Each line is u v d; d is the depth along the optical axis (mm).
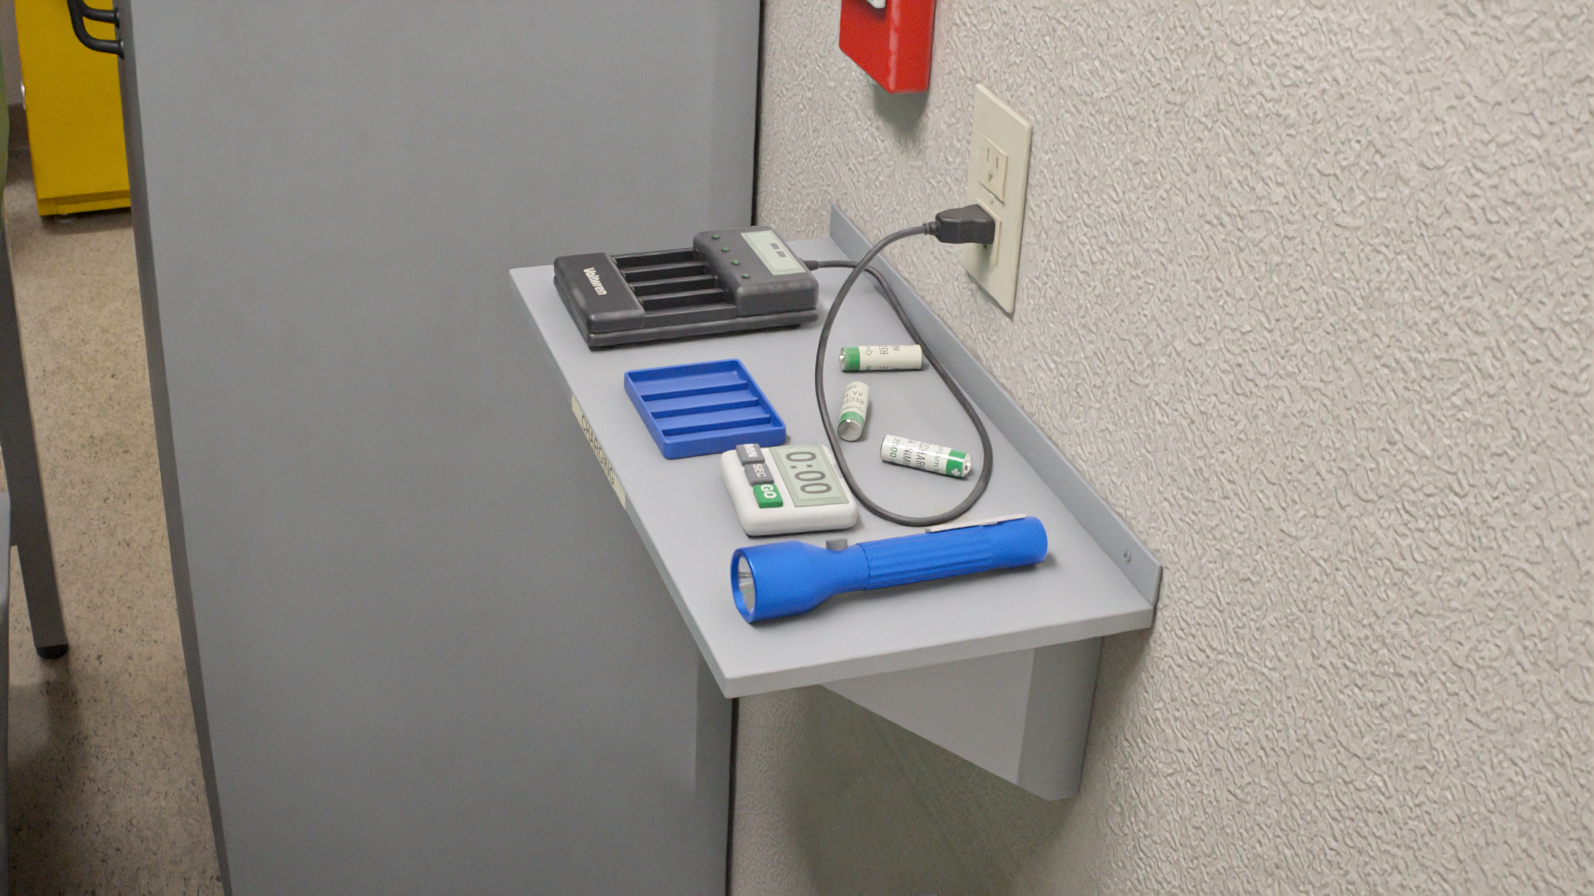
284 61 1409
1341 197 845
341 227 1484
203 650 1620
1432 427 805
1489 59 738
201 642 1616
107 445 3146
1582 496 721
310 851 1752
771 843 1787
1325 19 837
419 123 1465
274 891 1760
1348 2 819
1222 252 944
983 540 1055
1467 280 771
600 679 1760
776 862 1780
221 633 1618
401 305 1531
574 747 1787
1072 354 1109
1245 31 898
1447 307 785
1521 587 762
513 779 1783
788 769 1710
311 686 1670
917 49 1227
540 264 1551
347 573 1629
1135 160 1012
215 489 1554
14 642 2681
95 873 2297
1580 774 739
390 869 1789
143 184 1510
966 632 1023
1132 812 1107
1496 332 758
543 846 1831
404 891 1806
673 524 1100
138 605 2772
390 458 1591
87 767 2463
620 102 1507
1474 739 802
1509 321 749
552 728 1770
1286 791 949
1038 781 1153
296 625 1637
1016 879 1274
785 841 1745
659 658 1769
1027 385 1169
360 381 1550
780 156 1529
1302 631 919
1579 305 709
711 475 1146
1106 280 1060
